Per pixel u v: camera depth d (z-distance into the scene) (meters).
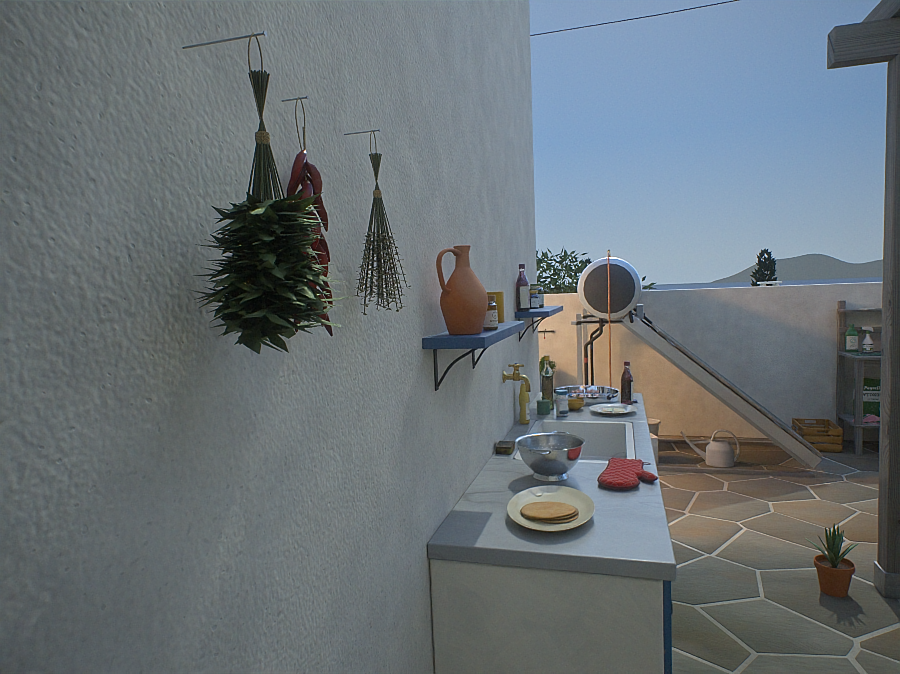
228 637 0.788
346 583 1.125
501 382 2.609
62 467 0.559
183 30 0.725
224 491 0.785
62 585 0.557
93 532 0.591
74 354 0.573
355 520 1.166
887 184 2.771
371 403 1.250
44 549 0.541
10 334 0.514
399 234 1.425
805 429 5.247
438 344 1.562
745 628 2.650
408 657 1.439
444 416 1.762
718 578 3.097
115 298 0.620
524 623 1.535
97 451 0.596
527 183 3.450
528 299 2.959
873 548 3.369
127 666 0.629
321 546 1.034
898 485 2.805
